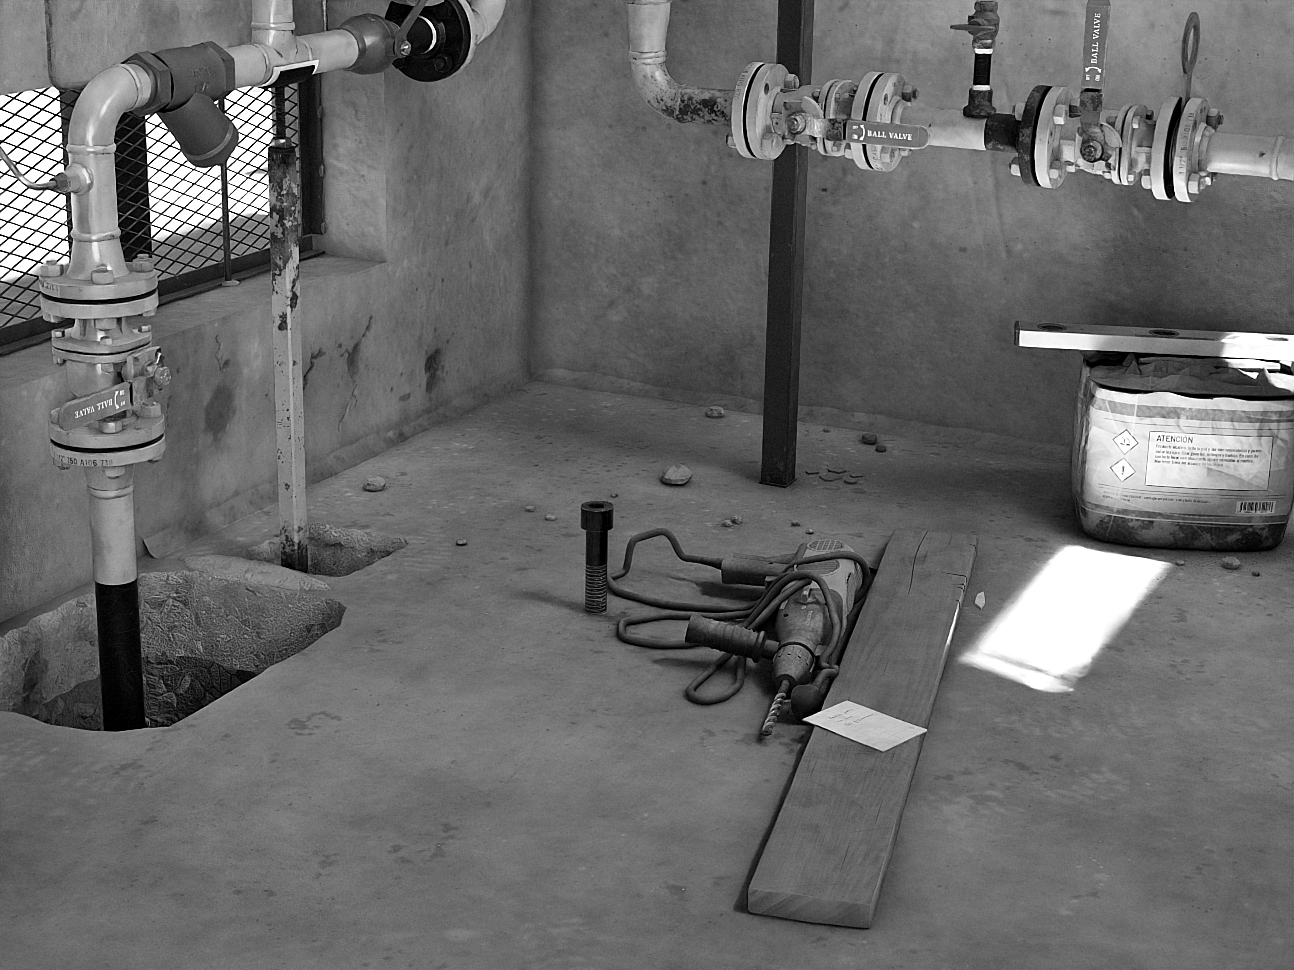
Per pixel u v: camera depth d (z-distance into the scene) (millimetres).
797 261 3110
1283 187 3117
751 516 3076
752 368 3566
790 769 2298
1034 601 2780
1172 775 2301
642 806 2209
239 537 2952
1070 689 2514
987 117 2811
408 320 3375
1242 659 2609
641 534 2818
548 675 2524
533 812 2192
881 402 3481
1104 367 2992
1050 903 2034
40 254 4472
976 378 3400
